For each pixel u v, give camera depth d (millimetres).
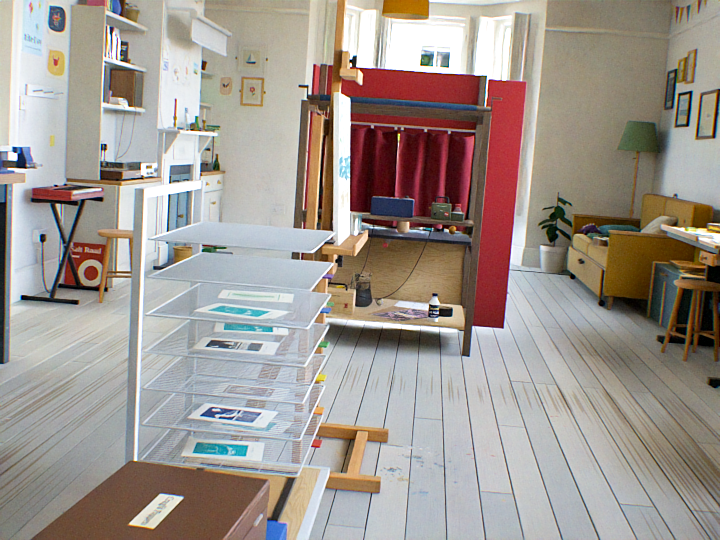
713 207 7316
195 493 1846
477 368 4911
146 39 7317
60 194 5739
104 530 1642
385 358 4991
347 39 10175
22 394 3844
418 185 5799
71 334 5013
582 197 9446
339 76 3132
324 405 4018
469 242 5366
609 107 9308
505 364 5050
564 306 7183
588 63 9270
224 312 2382
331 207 3196
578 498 3118
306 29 9460
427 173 5801
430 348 5322
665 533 2864
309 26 9459
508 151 5771
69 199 5738
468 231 5129
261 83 9548
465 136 5782
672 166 8679
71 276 6507
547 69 9311
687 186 8115
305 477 2794
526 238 9547
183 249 7538
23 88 5698
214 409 2498
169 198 7812
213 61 9581
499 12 9837
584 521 2921
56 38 6126
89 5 6376
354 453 3300
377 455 3417
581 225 8892
